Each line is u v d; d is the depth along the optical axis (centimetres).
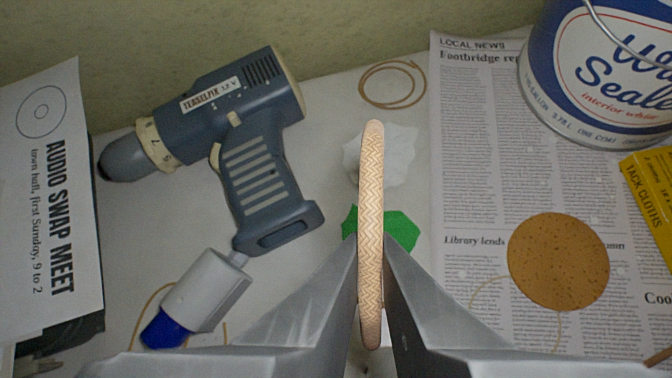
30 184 29.3
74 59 32.3
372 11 38.3
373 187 11.6
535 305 32.0
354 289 11.1
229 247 35.9
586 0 26.4
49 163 29.7
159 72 38.9
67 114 30.8
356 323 32.7
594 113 32.4
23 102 31.9
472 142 37.6
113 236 37.2
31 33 31.5
